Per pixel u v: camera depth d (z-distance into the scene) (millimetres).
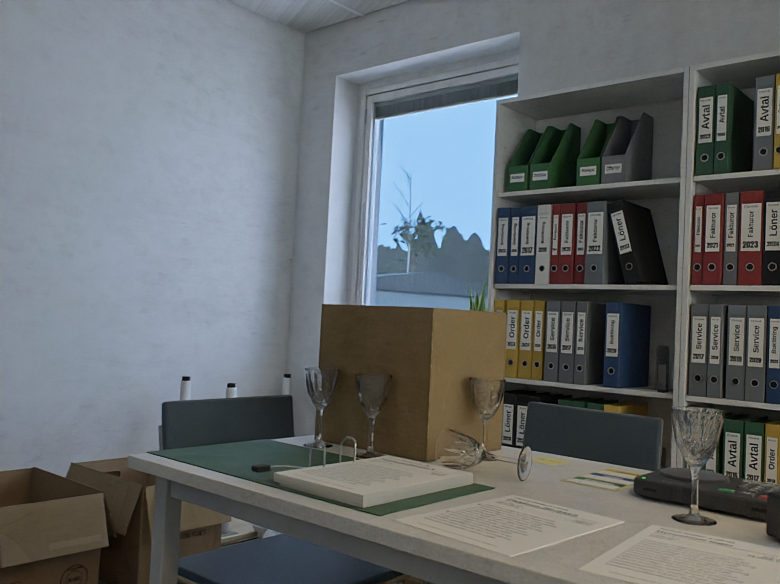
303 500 1222
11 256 3259
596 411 2096
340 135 4355
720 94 2627
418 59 3985
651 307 3029
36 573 2463
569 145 3194
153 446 3783
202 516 2885
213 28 4028
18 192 3278
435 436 1633
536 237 3060
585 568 938
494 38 3642
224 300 4098
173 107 3850
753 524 1213
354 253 4387
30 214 3318
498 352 1815
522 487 1406
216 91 4047
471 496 1311
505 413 3099
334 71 4334
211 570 1702
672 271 2984
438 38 3854
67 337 3447
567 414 2152
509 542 1035
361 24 4218
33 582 2456
